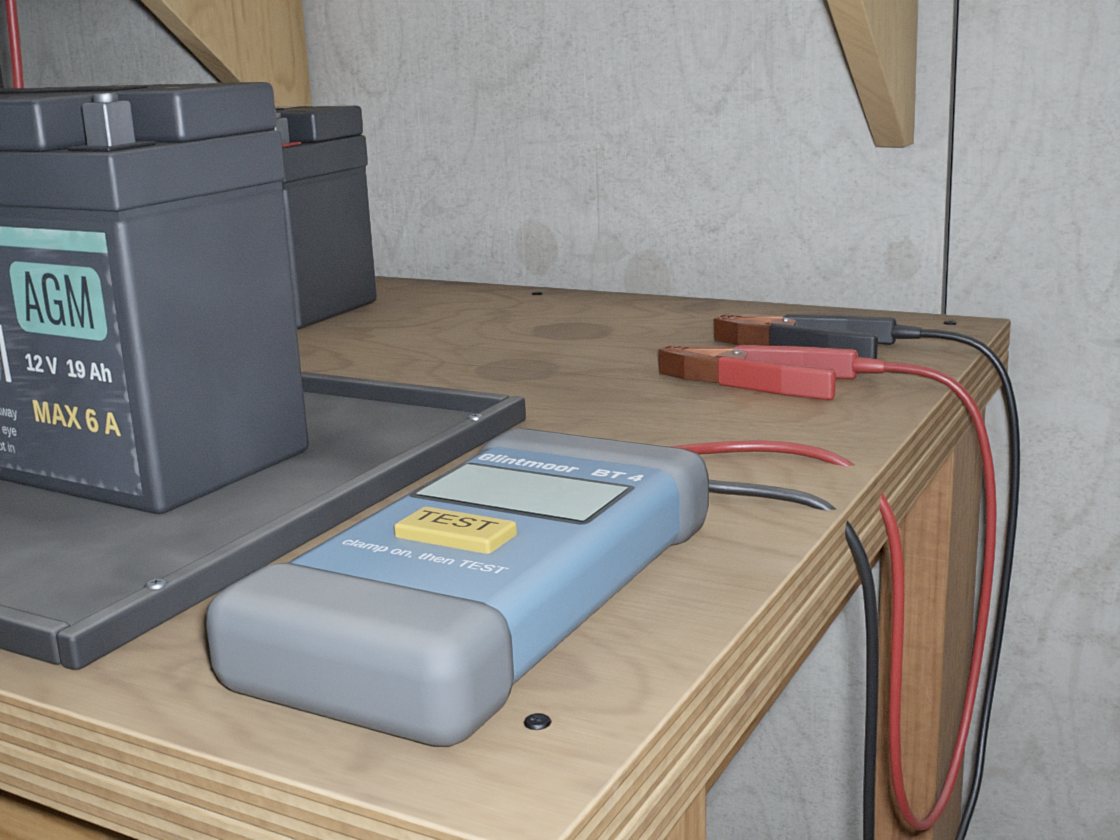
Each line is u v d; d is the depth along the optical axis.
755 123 0.797
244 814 0.331
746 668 0.394
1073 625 0.789
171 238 0.474
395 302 0.867
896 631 0.534
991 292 0.757
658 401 0.620
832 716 0.888
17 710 0.367
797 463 0.527
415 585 0.356
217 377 0.503
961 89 0.733
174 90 0.471
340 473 0.527
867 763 0.513
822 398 0.609
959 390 0.616
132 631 0.395
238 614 0.347
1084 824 0.822
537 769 0.320
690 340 0.733
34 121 0.461
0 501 0.511
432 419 0.594
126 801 0.354
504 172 0.892
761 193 0.807
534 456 0.457
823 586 0.459
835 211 0.788
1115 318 0.728
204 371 0.496
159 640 0.397
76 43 1.050
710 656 0.372
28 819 0.440
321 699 0.338
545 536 0.386
